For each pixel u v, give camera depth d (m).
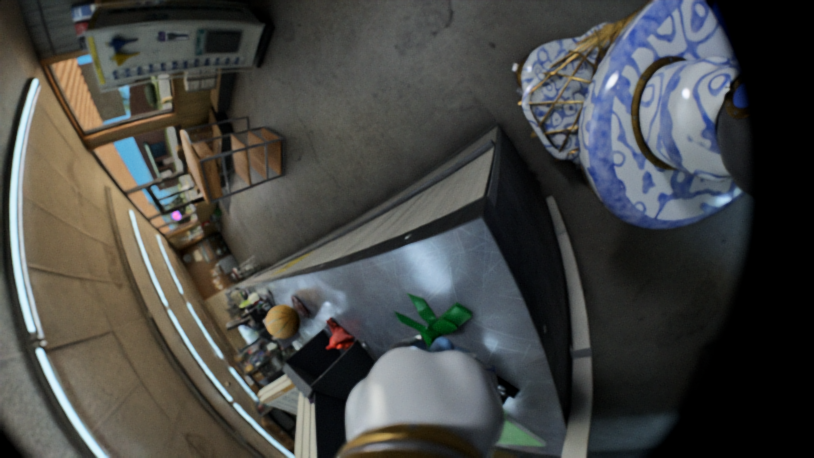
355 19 1.139
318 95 1.624
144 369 1.156
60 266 0.765
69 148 1.382
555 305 0.213
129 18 0.849
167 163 3.828
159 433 0.628
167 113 2.801
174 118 2.948
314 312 0.569
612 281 0.463
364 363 0.396
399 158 1.304
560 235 0.479
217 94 2.773
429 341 0.237
